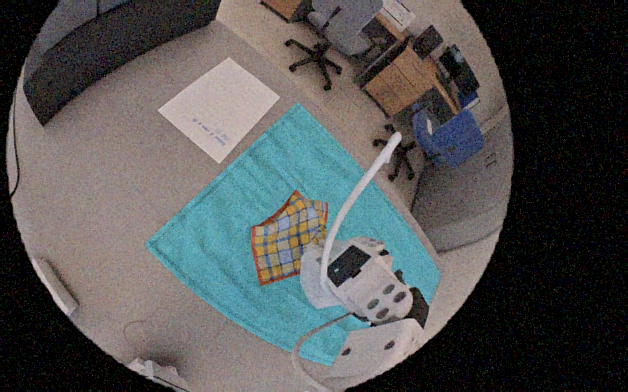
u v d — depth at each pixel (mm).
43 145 185
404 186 1829
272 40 1899
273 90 348
